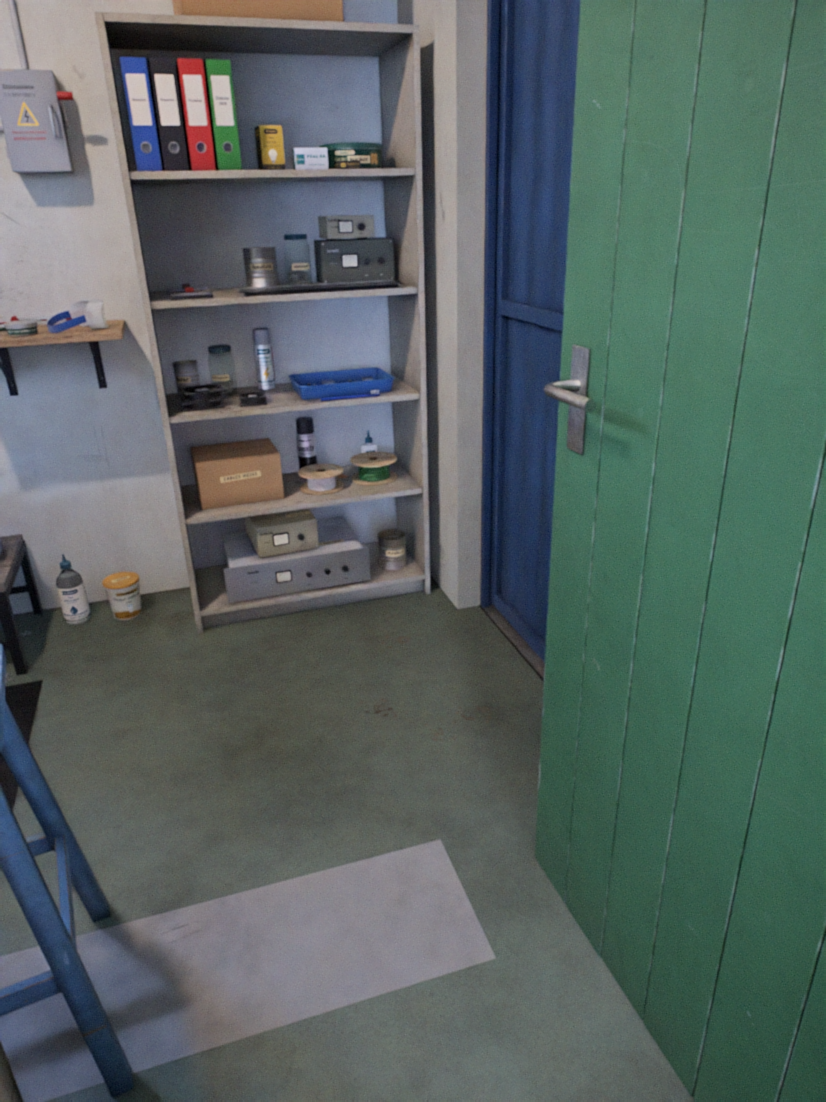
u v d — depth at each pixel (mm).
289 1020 1272
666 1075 1177
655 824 1101
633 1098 1148
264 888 1522
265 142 2071
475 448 2351
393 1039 1239
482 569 2513
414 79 2027
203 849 1621
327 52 2199
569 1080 1174
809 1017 861
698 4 774
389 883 1526
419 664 2258
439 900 1485
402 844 1619
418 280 2238
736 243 777
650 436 964
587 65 963
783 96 696
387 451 2801
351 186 2414
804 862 829
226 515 2342
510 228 2061
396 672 2222
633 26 872
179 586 2756
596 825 1275
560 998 1296
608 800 1222
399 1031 1251
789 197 707
